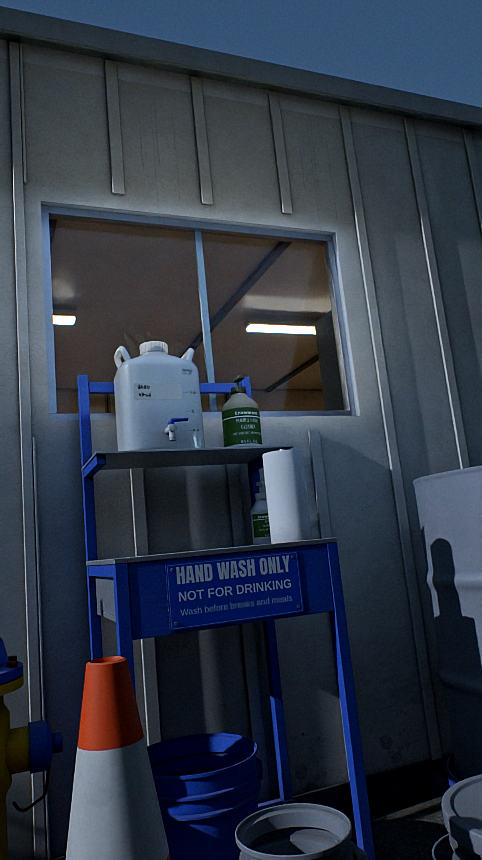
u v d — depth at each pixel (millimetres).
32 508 1727
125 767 752
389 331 2307
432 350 2360
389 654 2033
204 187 2139
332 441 2124
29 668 1642
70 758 1642
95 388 1816
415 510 2184
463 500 1682
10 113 1958
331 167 2372
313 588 1463
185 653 1804
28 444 1759
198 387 1717
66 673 1682
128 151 2078
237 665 1850
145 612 1317
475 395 2389
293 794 1829
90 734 763
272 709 1818
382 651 2026
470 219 2576
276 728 1795
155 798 776
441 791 1982
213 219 2143
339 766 1896
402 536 2129
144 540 1818
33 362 1823
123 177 2039
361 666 1989
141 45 2094
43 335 1850
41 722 1341
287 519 1519
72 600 1725
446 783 1994
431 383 2326
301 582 1456
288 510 1522
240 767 1396
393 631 2056
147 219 2077
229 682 1831
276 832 1237
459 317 2443
